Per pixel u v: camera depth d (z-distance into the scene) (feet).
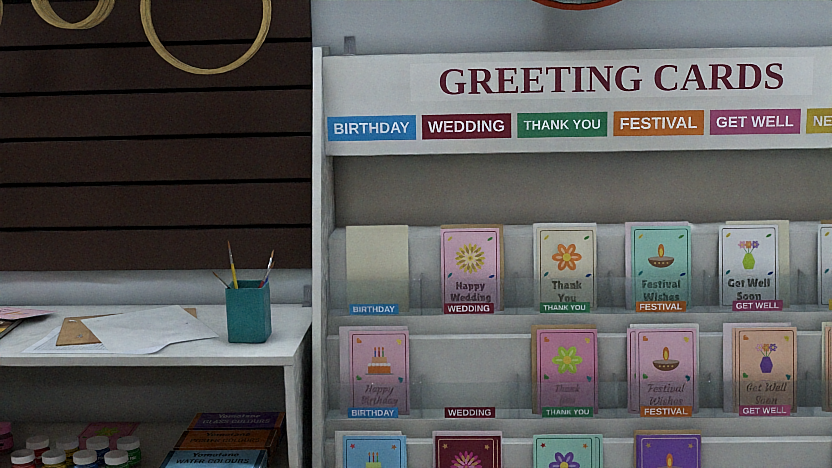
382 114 7.082
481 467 6.828
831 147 6.948
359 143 7.128
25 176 7.686
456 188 7.537
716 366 6.944
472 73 6.996
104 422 8.009
